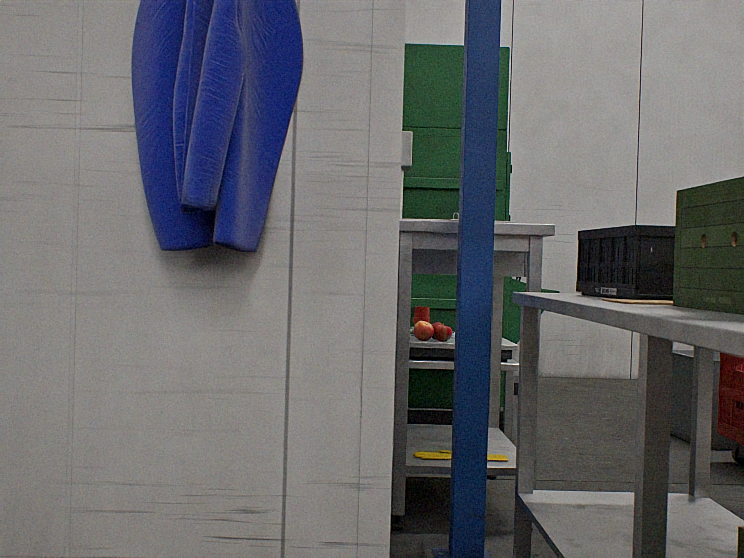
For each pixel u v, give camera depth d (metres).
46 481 1.713
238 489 1.723
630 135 6.957
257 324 1.719
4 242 1.705
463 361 2.539
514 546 2.456
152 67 1.650
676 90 6.961
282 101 1.710
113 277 1.711
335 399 1.725
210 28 1.566
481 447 2.544
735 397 3.814
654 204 6.969
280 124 1.711
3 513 1.712
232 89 1.567
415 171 4.603
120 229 1.710
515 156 6.936
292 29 1.709
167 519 1.720
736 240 1.556
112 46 1.705
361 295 1.724
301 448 1.725
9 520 1.713
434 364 3.696
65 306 1.710
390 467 1.727
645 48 6.951
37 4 1.701
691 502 2.390
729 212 1.515
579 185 6.952
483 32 2.528
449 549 2.607
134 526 1.719
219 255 1.716
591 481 3.561
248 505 1.724
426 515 3.004
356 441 1.727
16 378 1.709
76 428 1.713
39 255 1.707
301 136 1.717
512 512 3.072
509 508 3.122
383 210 1.720
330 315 1.723
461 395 2.540
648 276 1.996
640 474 1.431
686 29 6.957
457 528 2.545
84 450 1.714
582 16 6.935
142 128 1.657
